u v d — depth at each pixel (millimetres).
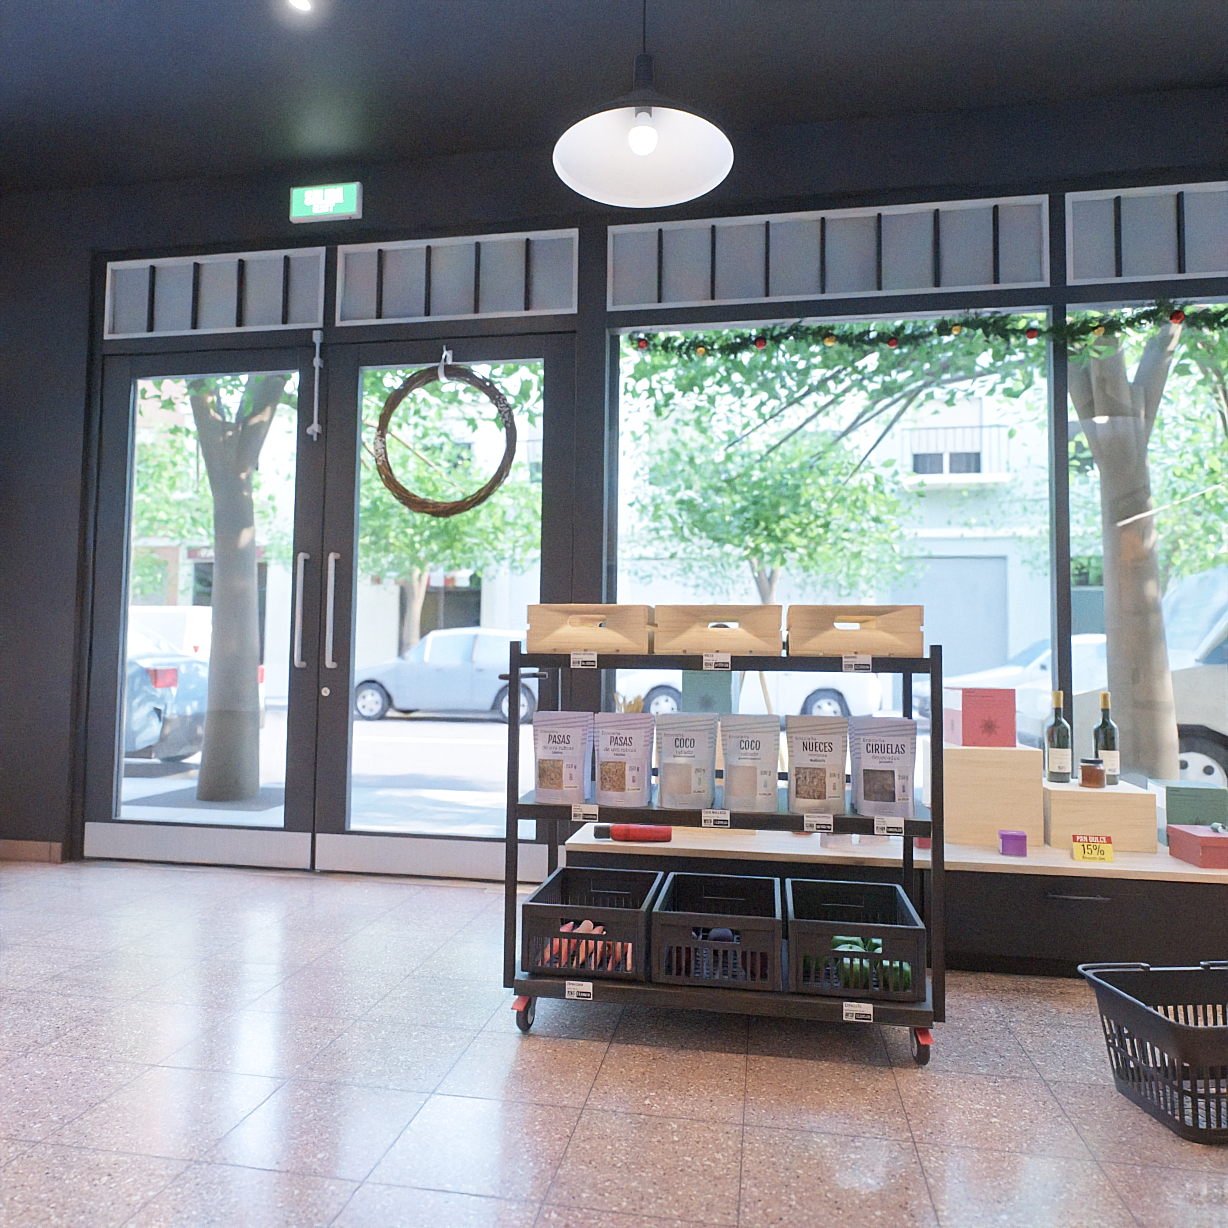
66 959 2578
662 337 5076
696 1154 1601
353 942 2764
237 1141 1625
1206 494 5953
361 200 3706
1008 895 2534
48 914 3019
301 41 2997
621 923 2100
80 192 3957
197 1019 2166
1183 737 5509
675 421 5690
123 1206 1430
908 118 3350
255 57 3080
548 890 2346
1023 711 6291
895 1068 1951
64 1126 1669
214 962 2569
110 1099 1772
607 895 2493
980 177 3292
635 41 2976
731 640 2088
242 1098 1783
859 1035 2122
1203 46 2966
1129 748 4592
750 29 2913
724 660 2062
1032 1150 1629
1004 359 4545
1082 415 4778
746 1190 1494
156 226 3881
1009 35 2926
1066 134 3248
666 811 2067
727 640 2089
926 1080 1897
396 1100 1783
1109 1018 1858
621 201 2168
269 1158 1572
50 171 3826
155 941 2750
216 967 2528
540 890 2265
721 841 2800
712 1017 2218
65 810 3795
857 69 3103
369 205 3712
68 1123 1680
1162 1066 1707
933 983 1946
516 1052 2007
